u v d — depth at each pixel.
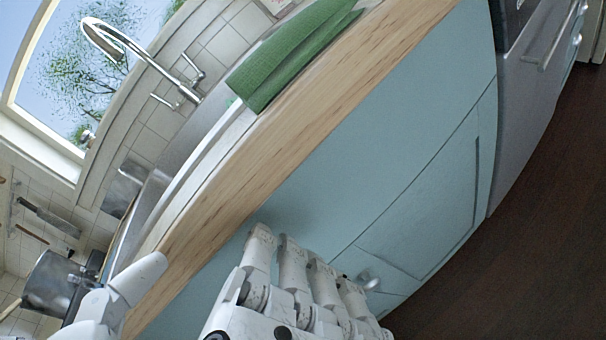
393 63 0.108
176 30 0.464
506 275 0.485
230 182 0.106
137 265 0.066
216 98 0.525
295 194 0.167
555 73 0.322
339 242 0.227
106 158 0.543
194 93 0.521
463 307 0.531
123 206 0.555
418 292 0.671
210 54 0.551
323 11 0.105
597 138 0.388
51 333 0.421
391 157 0.191
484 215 0.541
